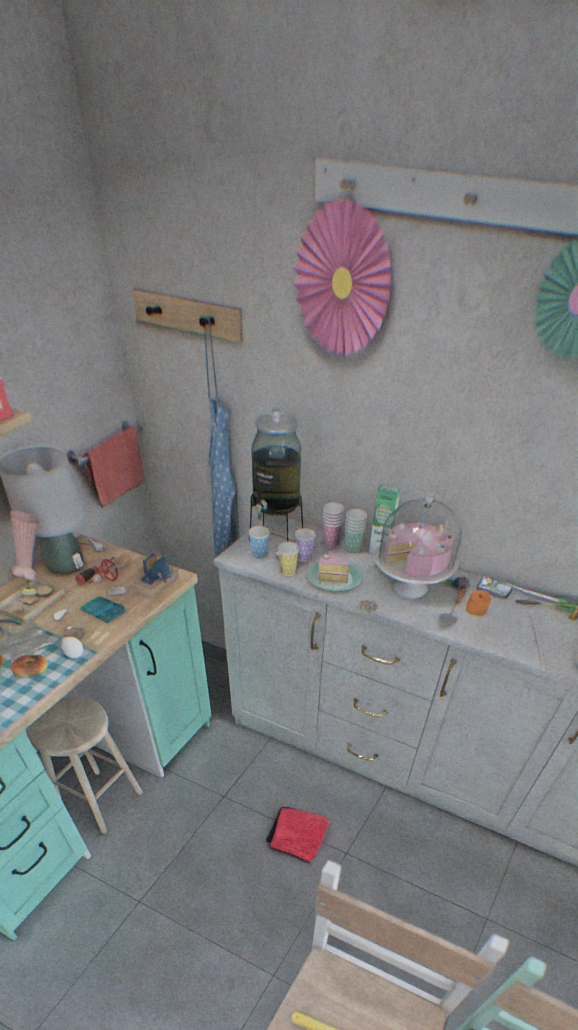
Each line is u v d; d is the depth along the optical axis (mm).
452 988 1315
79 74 1462
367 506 1919
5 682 1617
